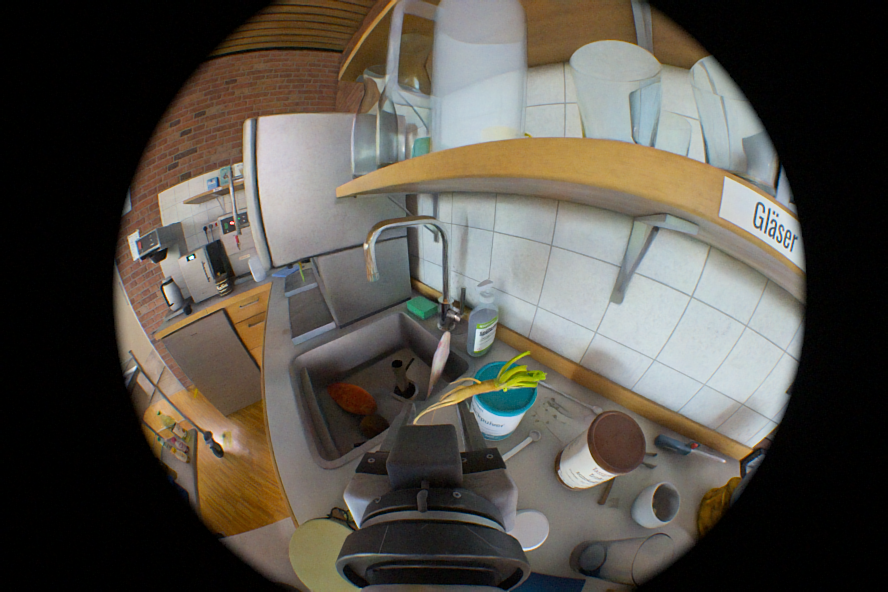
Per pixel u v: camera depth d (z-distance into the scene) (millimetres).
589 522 124
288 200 316
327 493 162
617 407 315
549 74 205
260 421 763
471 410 302
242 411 752
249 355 803
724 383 126
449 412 345
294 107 775
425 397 542
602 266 302
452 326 583
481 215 463
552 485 201
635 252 245
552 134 271
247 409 789
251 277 862
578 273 342
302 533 55
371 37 123
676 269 198
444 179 135
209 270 562
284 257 357
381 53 172
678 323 210
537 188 146
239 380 738
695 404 177
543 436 289
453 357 509
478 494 55
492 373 296
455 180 141
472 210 477
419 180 153
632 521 92
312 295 670
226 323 645
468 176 118
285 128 230
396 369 479
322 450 243
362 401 428
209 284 577
